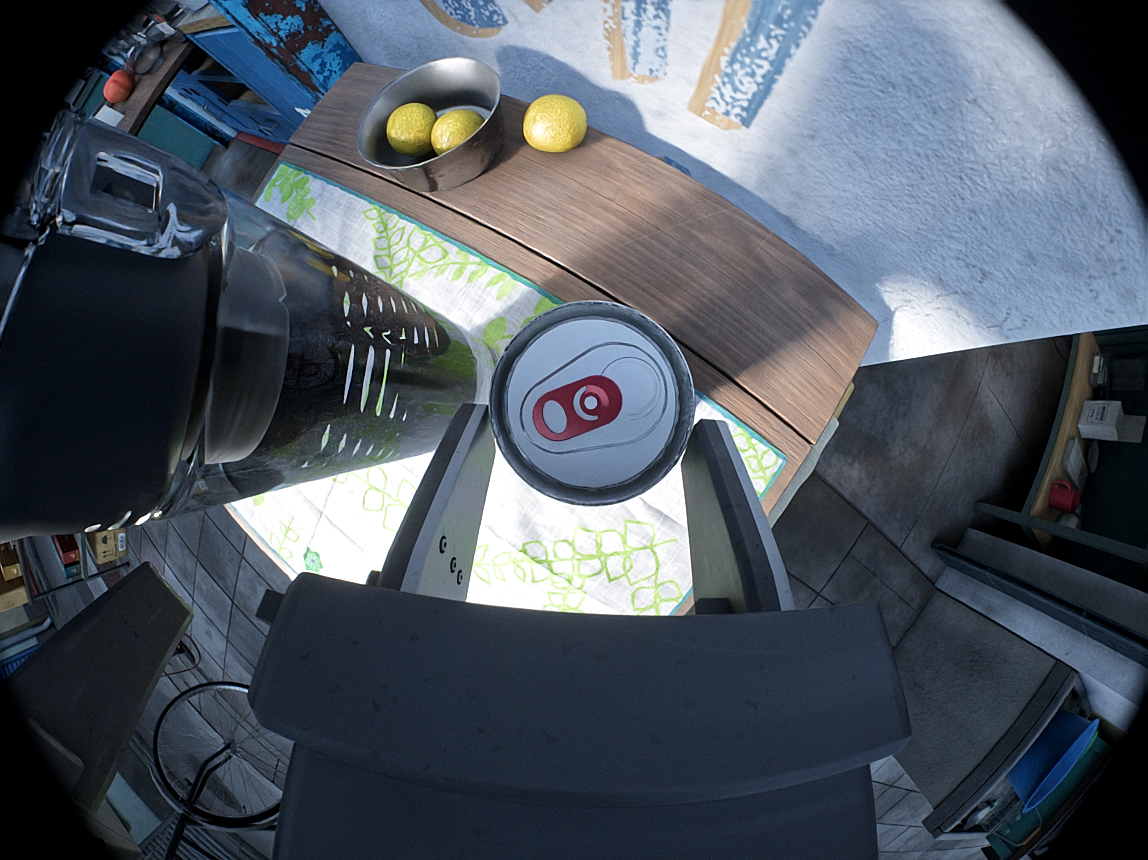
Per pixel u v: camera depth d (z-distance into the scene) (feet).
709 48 0.429
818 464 3.093
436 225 0.768
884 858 3.656
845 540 3.138
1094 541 1.281
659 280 0.749
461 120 0.603
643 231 0.740
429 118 0.620
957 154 0.295
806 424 0.754
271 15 0.434
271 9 0.416
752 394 0.764
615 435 0.310
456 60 0.567
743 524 0.229
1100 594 1.067
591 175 0.733
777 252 0.720
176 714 4.565
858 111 0.371
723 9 0.328
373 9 0.554
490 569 0.831
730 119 0.577
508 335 0.778
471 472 0.289
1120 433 1.386
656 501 0.789
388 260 0.778
